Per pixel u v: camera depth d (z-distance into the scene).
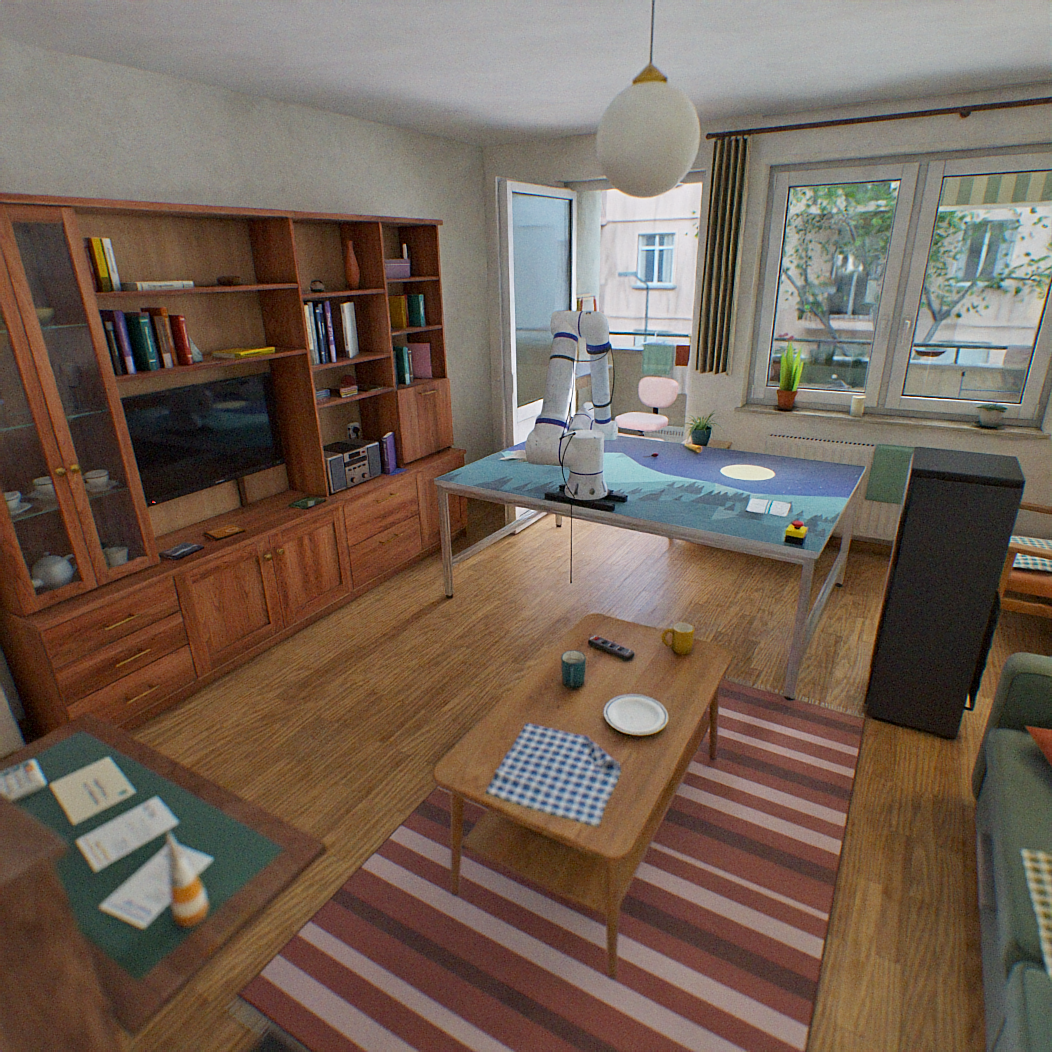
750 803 2.307
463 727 2.721
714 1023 1.648
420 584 3.935
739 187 3.832
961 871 2.046
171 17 2.126
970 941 1.838
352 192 3.721
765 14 2.206
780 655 3.166
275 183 3.294
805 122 3.654
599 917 1.919
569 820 1.658
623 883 1.815
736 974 1.760
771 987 1.727
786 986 1.728
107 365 2.447
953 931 1.866
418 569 4.127
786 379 4.137
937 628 2.479
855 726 2.672
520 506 3.273
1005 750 1.934
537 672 2.255
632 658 2.323
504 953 1.825
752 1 2.090
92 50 2.432
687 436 4.587
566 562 4.181
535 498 3.196
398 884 2.033
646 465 3.664
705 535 2.784
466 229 4.650
